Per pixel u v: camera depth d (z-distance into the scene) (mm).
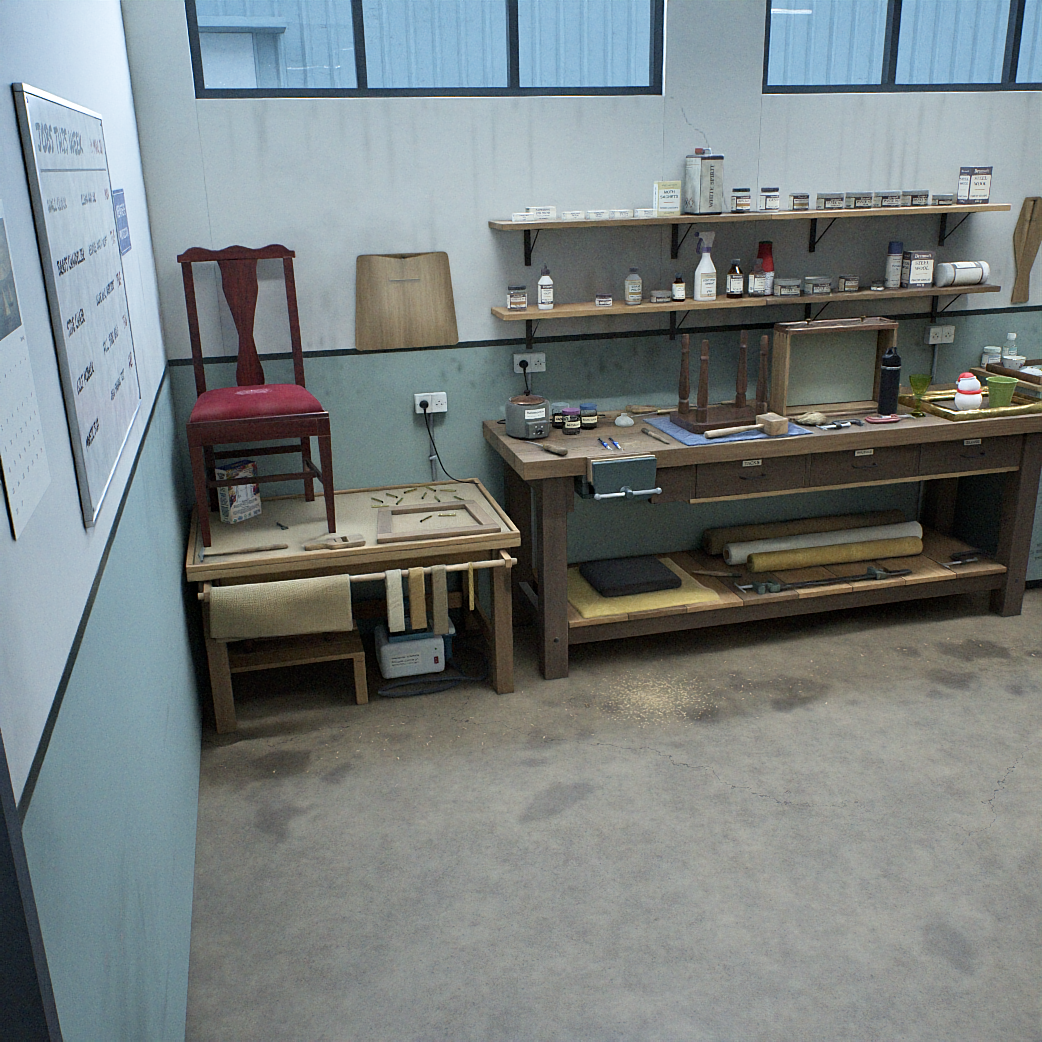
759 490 3959
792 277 4379
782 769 3356
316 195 3821
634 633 4027
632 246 4170
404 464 4209
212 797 3277
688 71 4016
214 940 2671
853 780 3290
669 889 2818
